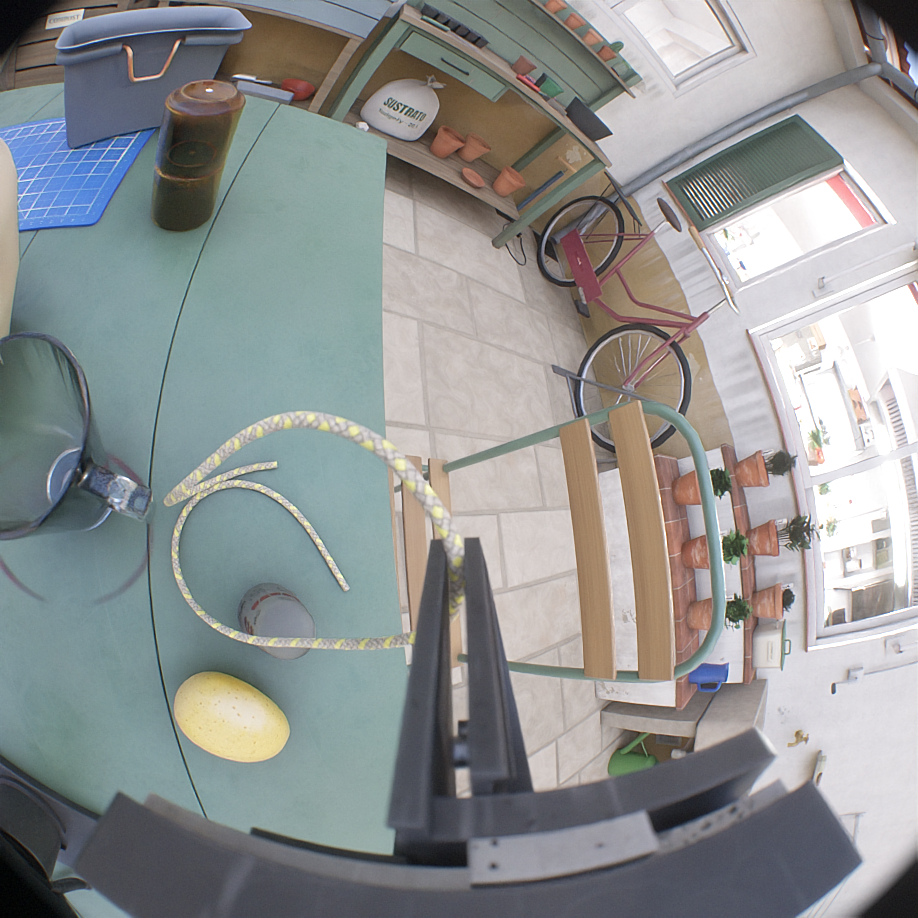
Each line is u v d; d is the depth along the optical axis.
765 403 1.385
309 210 0.310
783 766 0.904
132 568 0.161
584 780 1.306
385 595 0.268
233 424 0.228
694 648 1.290
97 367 0.166
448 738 0.063
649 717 1.277
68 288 0.148
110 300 0.175
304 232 0.301
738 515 1.292
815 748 0.802
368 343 0.318
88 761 0.088
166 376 0.201
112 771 0.097
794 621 1.140
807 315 1.185
